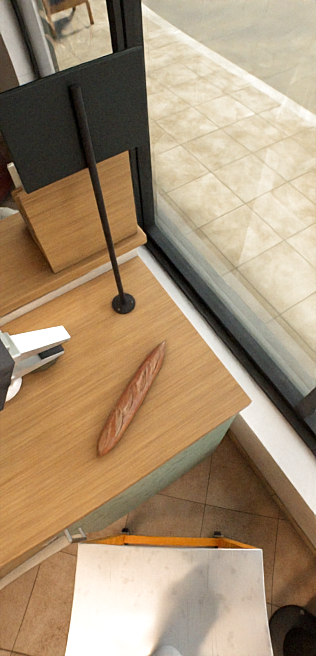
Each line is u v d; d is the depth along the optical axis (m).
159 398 0.892
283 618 1.341
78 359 0.953
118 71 0.532
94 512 0.915
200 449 1.159
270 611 1.367
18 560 1.283
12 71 1.922
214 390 0.897
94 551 0.797
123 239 0.951
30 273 0.910
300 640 1.241
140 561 0.784
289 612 1.350
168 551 0.792
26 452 0.842
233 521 1.535
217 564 0.774
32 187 0.607
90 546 0.802
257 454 1.475
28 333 0.397
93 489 0.798
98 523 1.175
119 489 0.796
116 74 0.534
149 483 1.087
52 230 0.798
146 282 1.066
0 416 0.887
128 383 0.915
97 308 1.029
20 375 0.415
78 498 0.790
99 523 1.192
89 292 1.057
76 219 0.812
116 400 0.894
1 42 1.812
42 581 1.445
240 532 1.512
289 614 1.346
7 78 2.136
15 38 1.766
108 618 0.732
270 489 1.534
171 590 0.752
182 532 1.524
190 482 1.621
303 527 1.408
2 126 0.501
